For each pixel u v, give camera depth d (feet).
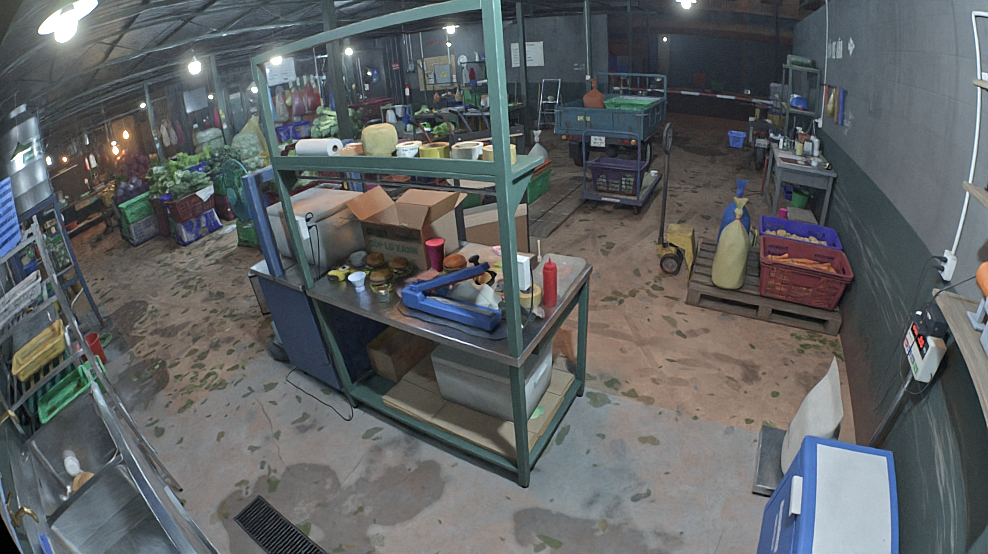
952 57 3.062
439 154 4.362
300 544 5.185
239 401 7.899
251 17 19.110
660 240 11.290
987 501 1.563
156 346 9.689
